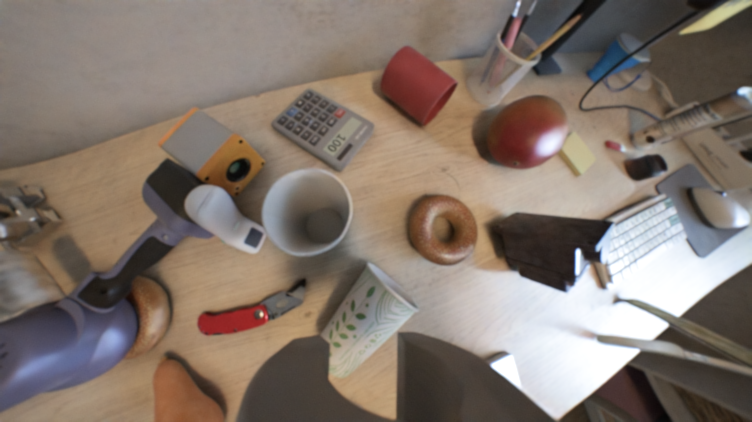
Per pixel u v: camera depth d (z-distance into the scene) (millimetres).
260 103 302
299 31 260
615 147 351
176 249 235
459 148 314
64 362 119
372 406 211
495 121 271
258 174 272
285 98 309
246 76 296
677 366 540
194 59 239
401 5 267
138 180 252
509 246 242
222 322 210
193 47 225
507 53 255
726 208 309
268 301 224
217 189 127
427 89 249
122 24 172
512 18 241
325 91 319
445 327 242
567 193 315
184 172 181
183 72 249
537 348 244
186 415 154
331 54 312
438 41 349
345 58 328
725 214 310
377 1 252
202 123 209
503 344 242
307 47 287
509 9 313
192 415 155
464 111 336
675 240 294
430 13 291
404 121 318
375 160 294
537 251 209
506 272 268
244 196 262
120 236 230
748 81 437
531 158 244
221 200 130
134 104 256
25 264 161
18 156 247
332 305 237
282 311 223
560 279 192
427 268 260
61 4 147
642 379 673
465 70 366
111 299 149
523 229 228
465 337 241
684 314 630
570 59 427
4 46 159
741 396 455
